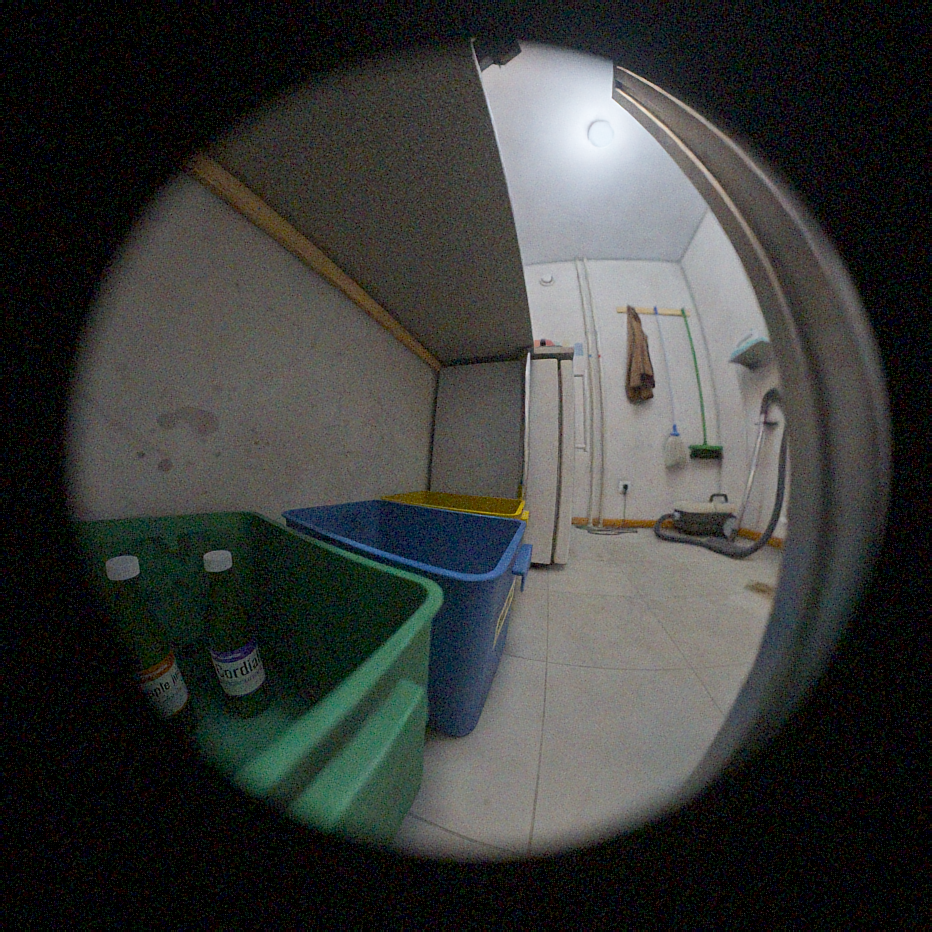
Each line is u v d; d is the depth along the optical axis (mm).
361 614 186
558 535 752
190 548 183
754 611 323
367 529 509
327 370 453
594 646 362
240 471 284
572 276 1659
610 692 243
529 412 777
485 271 445
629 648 338
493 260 411
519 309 577
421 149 184
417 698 79
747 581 464
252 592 251
